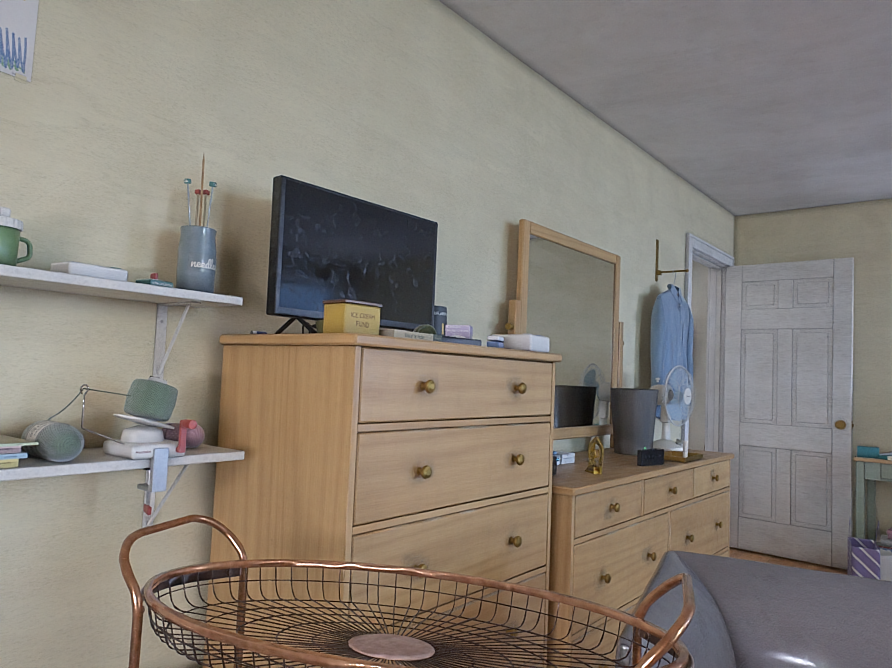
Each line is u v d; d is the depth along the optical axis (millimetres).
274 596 1469
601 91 3043
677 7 2354
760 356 4799
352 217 1727
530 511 1898
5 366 1321
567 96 3095
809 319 4614
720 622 1465
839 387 4474
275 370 1521
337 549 1361
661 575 1497
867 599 1489
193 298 1433
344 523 1353
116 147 1488
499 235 2660
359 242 1745
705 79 2891
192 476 1627
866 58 2673
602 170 3381
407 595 1492
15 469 1139
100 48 1464
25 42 1351
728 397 4916
